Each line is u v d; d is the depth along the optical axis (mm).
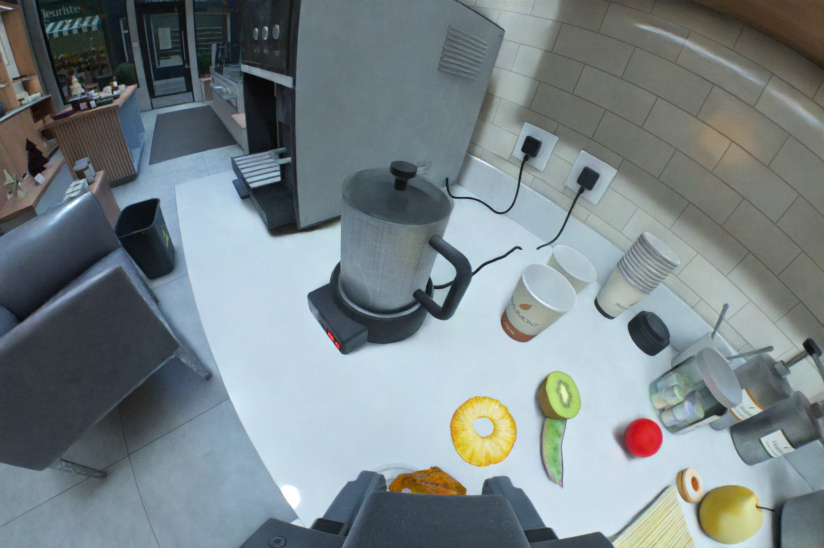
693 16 198
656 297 421
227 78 2175
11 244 314
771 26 116
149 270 1079
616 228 449
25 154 1087
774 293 248
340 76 265
